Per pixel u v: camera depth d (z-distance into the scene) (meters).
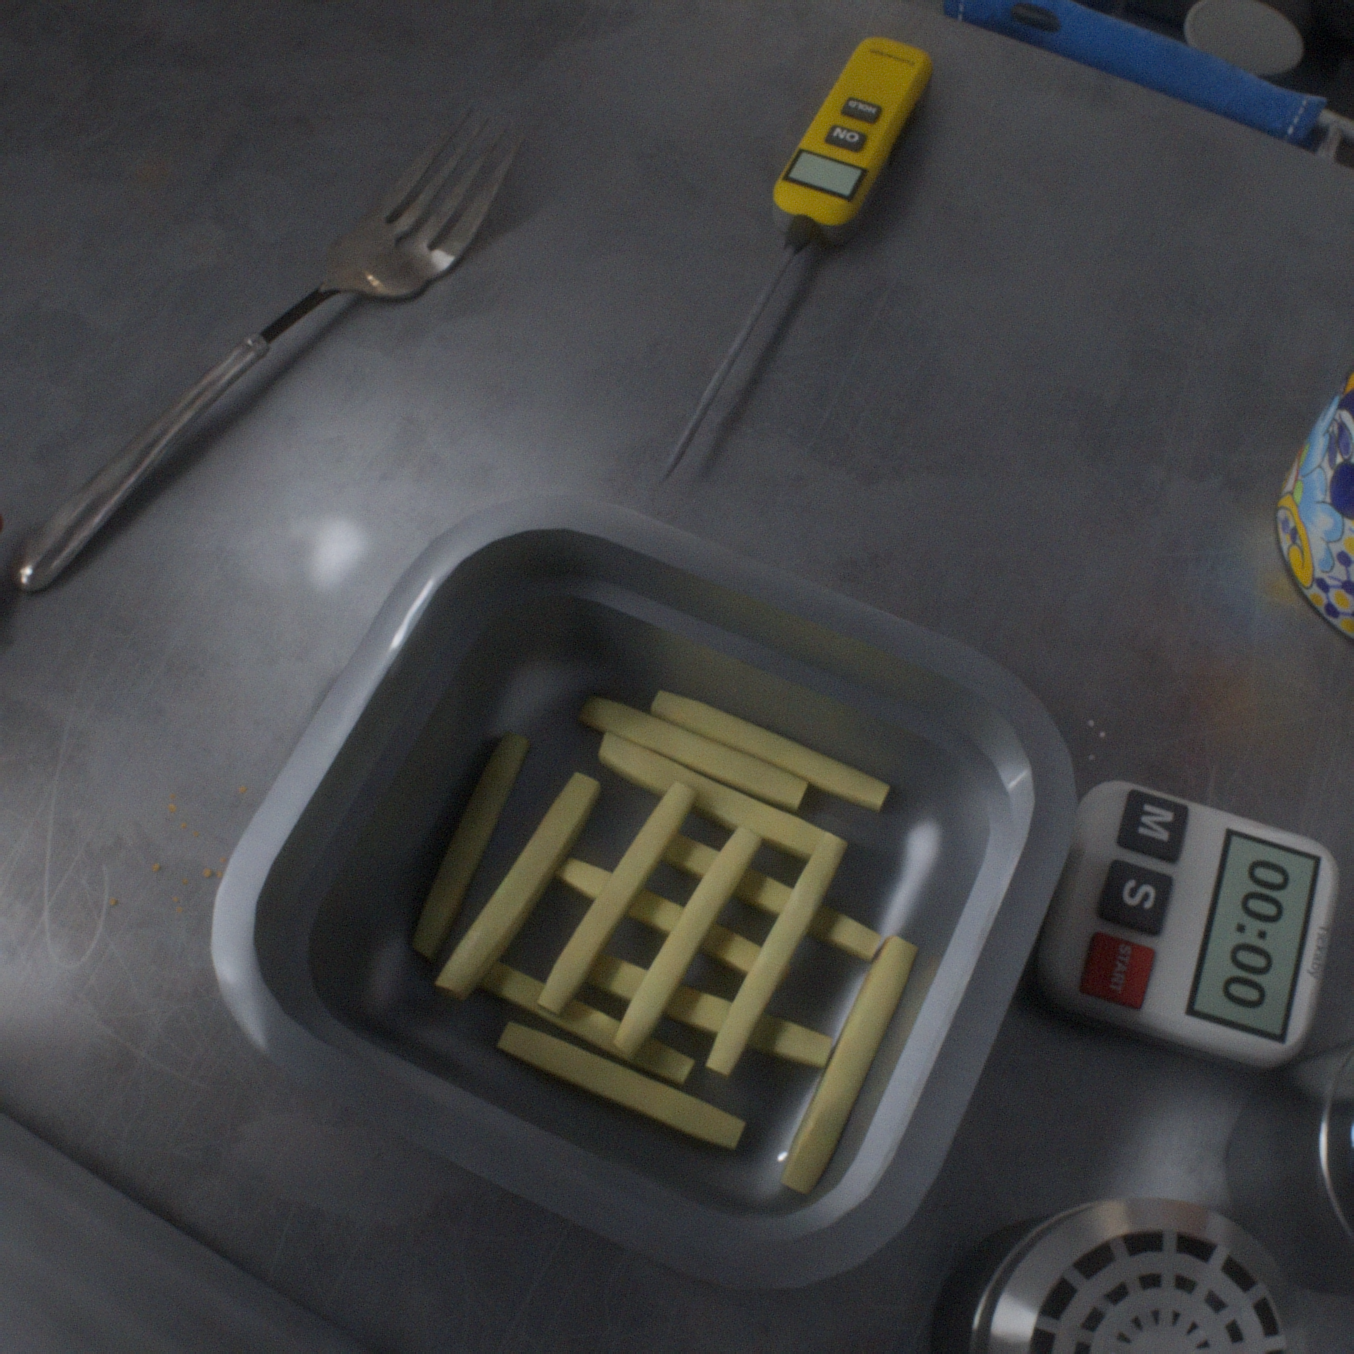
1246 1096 0.360
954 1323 0.304
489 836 0.388
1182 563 0.427
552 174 0.497
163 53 0.533
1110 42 0.546
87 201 0.499
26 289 0.482
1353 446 0.372
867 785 0.386
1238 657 0.414
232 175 0.502
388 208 0.487
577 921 0.383
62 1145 0.358
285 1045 0.306
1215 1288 0.258
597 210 0.489
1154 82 0.547
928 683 0.349
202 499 0.442
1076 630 0.418
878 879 0.386
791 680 0.371
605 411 0.453
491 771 0.389
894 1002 0.362
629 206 0.490
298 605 0.425
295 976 0.338
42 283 0.483
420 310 0.472
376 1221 0.350
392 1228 0.349
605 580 0.381
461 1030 0.370
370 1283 0.343
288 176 0.500
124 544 0.435
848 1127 0.348
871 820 0.392
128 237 0.490
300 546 0.434
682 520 0.436
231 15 0.541
